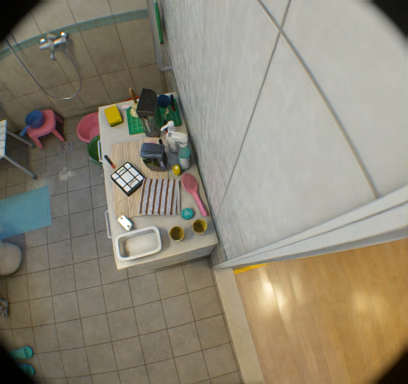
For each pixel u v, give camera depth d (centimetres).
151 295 154.8
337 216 17.3
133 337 144.7
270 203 30.4
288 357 143.4
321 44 14.1
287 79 19.4
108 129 109.8
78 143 194.6
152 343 143.9
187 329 148.0
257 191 34.3
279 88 21.1
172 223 94.7
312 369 140.5
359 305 156.1
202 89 55.5
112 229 92.9
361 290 160.0
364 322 151.7
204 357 142.1
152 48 164.0
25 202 173.6
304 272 164.0
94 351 139.9
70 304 149.7
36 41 128.8
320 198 19.1
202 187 100.8
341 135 14.9
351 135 13.9
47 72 154.1
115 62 166.1
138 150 105.6
